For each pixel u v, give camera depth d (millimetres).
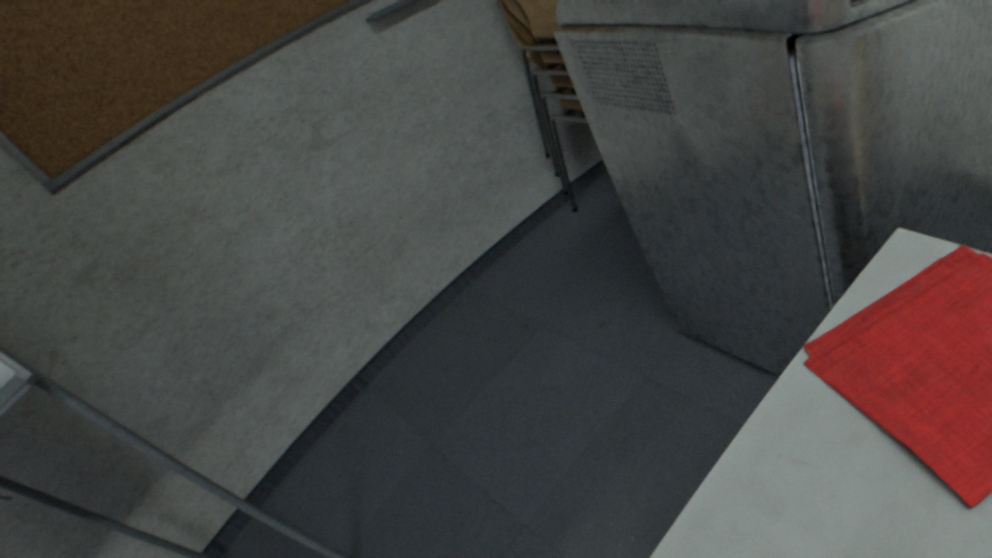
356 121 1084
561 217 1870
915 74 771
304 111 937
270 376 1051
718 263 1092
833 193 806
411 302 1452
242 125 801
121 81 514
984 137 1133
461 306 1580
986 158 1205
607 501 1168
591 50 771
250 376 994
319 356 1189
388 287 1357
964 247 569
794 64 663
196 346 835
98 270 580
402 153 1255
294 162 961
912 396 449
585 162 1949
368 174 1177
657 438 1277
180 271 759
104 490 649
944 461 411
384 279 1336
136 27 503
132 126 564
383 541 1055
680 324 1407
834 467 414
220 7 641
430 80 1243
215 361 891
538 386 1370
